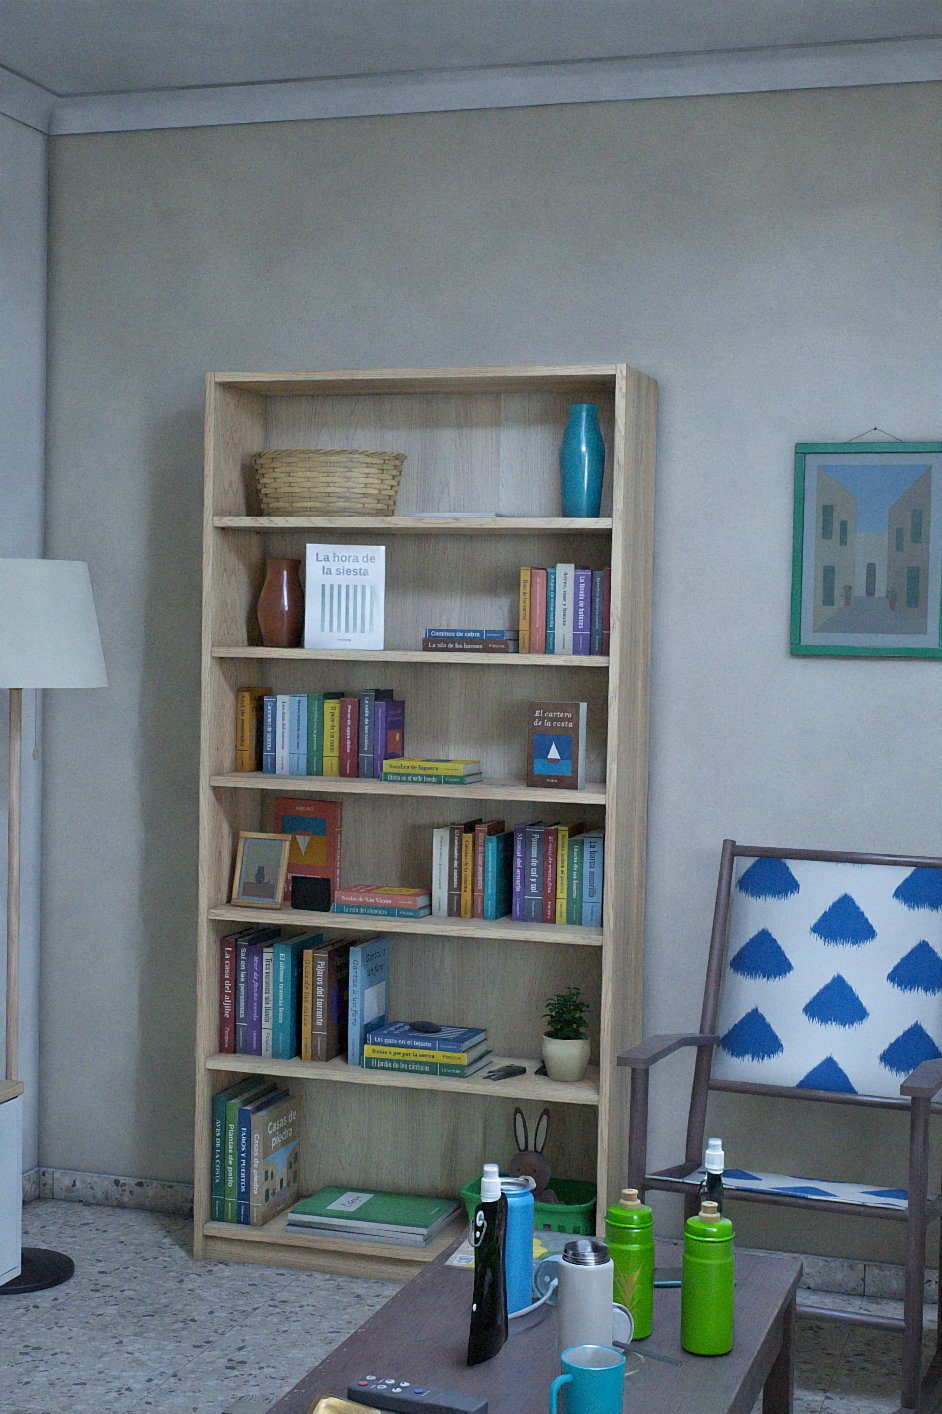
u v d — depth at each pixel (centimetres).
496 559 457.0
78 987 496.2
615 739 420.1
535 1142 443.5
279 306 473.3
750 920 425.7
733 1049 417.2
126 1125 493.5
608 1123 423.7
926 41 420.2
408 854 466.1
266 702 458.4
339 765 452.7
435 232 460.9
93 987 494.9
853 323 432.9
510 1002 459.9
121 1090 493.6
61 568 425.2
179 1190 488.4
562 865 437.8
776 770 441.5
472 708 460.1
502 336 457.0
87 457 490.1
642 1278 284.9
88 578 434.8
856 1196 389.1
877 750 434.7
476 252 458.1
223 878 458.2
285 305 472.9
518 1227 293.0
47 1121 500.2
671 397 445.6
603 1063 423.4
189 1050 487.6
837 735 437.2
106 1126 495.2
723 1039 418.9
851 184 432.0
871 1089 404.3
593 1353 256.3
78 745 493.7
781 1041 414.7
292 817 464.5
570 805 453.8
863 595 433.5
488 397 456.2
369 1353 278.2
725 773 445.0
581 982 454.6
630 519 424.6
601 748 451.2
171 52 442.6
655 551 448.0
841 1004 413.7
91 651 429.8
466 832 446.1
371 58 444.1
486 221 457.1
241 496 460.7
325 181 468.7
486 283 457.7
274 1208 460.1
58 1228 475.4
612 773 420.5
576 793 423.5
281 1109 462.1
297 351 472.4
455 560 460.0
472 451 457.8
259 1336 406.3
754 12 405.5
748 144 438.4
